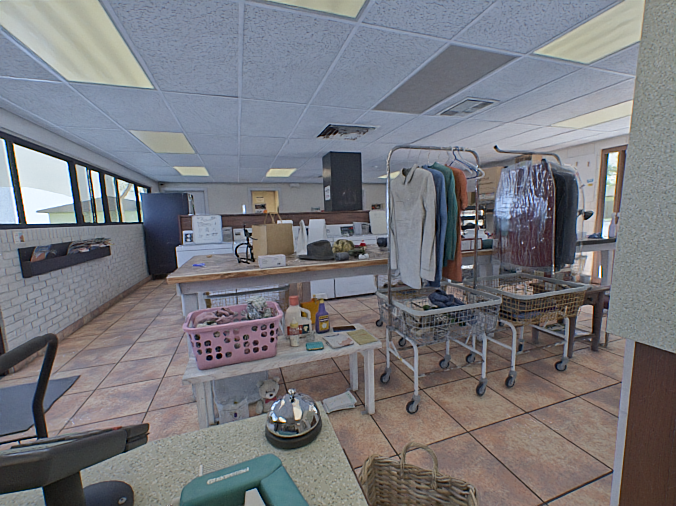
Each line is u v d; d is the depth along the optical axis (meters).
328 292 4.342
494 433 1.644
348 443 1.606
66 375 2.433
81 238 3.748
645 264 0.682
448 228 1.731
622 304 0.725
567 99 2.854
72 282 3.482
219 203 8.219
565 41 1.870
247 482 0.333
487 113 3.185
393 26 1.664
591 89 2.633
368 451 1.547
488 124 3.587
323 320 1.940
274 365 1.583
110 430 0.331
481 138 4.249
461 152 5.198
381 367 2.397
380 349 2.720
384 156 5.332
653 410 0.712
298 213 4.706
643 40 0.674
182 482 0.365
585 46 1.935
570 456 1.475
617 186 4.436
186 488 0.327
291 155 4.987
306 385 2.174
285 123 3.300
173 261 6.403
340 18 1.577
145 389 2.191
